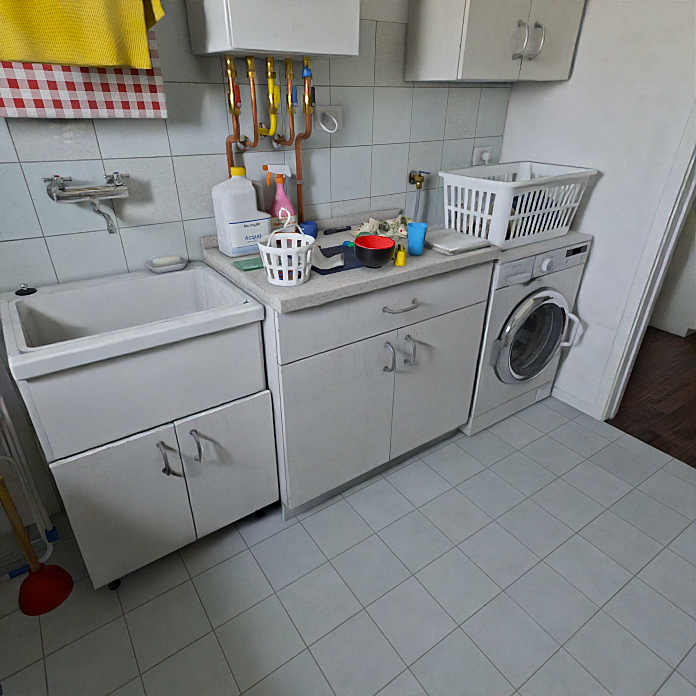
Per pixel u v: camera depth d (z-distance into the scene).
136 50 1.148
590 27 1.907
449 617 1.440
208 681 1.286
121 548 1.396
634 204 1.937
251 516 1.768
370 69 1.785
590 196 2.068
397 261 1.516
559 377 2.434
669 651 1.374
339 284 1.375
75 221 1.436
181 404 1.336
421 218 2.229
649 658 1.356
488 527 1.734
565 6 1.813
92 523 1.308
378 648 1.360
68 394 1.150
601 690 1.282
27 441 1.621
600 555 1.640
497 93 2.191
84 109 1.263
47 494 1.735
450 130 2.119
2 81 1.158
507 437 2.185
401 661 1.331
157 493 1.390
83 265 1.495
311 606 1.465
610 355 2.170
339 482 1.758
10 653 1.357
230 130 1.584
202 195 1.614
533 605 1.478
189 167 1.556
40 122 1.304
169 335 1.211
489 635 1.396
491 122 2.241
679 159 1.767
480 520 1.761
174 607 1.463
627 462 2.050
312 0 1.288
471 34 1.621
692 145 1.727
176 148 1.513
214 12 1.248
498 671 1.314
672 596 1.518
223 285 1.471
